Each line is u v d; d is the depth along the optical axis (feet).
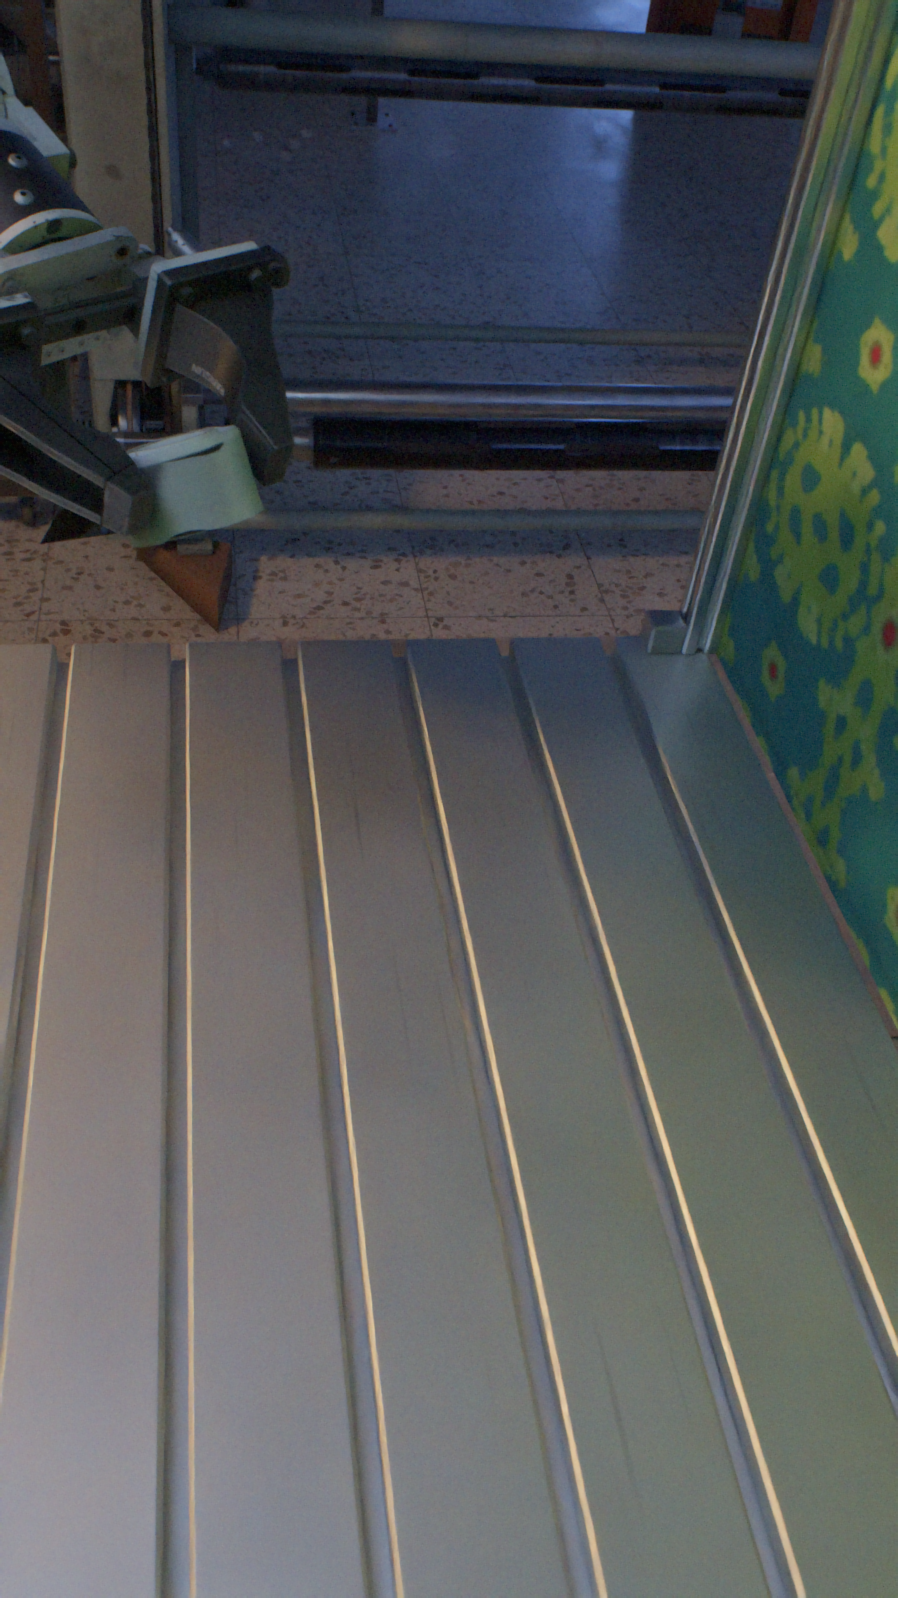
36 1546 1.238
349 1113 1.614
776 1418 1.383
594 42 6.086
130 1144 1.556
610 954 1.836
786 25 14.288
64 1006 1.694
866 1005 1.806
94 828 1.932
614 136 13.356
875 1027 1.779
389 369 9.039
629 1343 1.429
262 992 1.737
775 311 1.946
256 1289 1.439
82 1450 1.303
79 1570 1.226
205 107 12.950
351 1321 1.462
